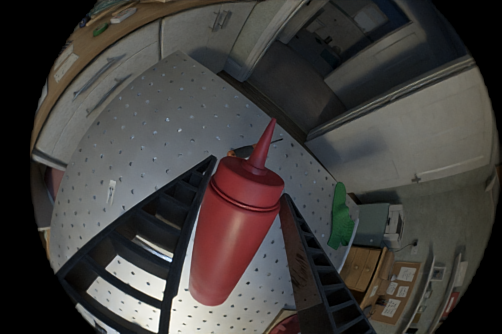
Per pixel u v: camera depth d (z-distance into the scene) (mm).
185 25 390
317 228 512
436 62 570
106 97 300
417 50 714
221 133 414
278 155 489
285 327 324
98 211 201
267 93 1488
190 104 382
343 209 564
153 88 329
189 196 58
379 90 1641
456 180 591
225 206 77
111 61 195
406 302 493
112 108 254
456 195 599
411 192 1213
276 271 406
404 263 856
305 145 1584
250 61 1101
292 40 2084
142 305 184
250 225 81
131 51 266
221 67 1163
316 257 73
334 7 1906
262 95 1451
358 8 1574
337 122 1234
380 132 927
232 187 79
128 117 284
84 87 145
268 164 465
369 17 1674
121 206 246
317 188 544
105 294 118
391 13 1092
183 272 287
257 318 333
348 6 1677
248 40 928
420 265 656
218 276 93
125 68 303
